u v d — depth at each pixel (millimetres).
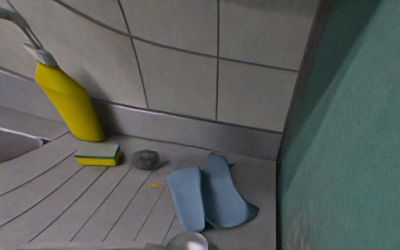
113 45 536
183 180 524
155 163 585
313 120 426
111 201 496
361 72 258
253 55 513
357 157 231
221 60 526
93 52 554
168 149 669
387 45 221
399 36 208
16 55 599
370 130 215
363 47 269
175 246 418
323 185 314
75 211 464
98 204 483
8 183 496
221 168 559
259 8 462
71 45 555
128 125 666
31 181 508
